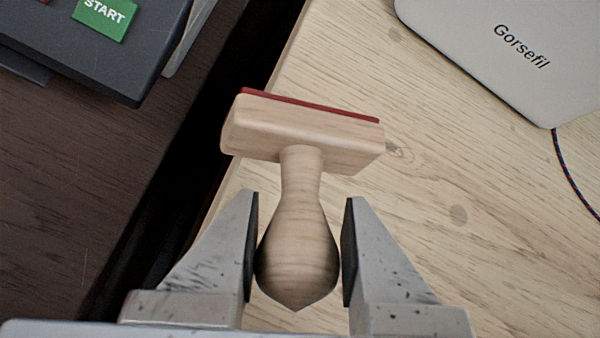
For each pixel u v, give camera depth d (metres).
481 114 0.330
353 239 0.149
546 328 0.296
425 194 0.287
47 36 0.268
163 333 0.099
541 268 0.310
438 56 0.330
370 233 0.150
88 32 0.271
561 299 0.309
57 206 0.333
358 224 0.153
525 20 0.275
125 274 1.019
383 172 0.278
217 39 0.431
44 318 0.310
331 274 0.153
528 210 0.321
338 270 0.158
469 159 0.312
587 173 0.362
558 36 0.275
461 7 0.286
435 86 0.319
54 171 0.339
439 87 0.321
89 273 0.329
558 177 0.345
